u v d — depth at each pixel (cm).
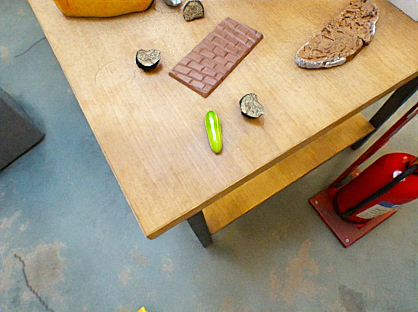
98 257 110.3
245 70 44.6
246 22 49.0
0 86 148.6
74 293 105.3
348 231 107.9
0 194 123.2
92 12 49.8
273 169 100.2
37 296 105.5
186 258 108.7
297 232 110.8
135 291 104.6
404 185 75.7
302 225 111.8
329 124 40.0
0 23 168.8
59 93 144.9
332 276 103.7
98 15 50.4
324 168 121.3
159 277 106.3
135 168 38.5
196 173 37.8
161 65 45.8
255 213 114.7
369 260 105.3
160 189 37.1
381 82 42.5
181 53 46.7
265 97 42.3
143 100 43.1
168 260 108.7
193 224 66.2
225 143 39.4
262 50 46.2
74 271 108.5
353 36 44.8
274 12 49.7
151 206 36.2
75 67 46.6
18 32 165.0
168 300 102.9
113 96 43.7
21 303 104.7
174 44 47.6
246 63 45.2
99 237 113.5
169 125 41.1
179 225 114.1
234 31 47.2
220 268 106.6
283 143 39.0
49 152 130.8
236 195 96.9
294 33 47.4
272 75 44.0
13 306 104.5
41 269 109.4
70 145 131.8
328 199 113.4
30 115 140.0
